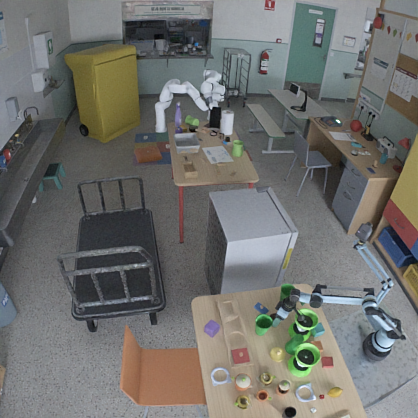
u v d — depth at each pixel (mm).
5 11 2350
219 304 1567
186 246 2872
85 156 4049
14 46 2691
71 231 2920
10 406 1574
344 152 2977
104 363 1938
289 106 4114
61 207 3192
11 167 2631
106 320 2208
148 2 4729
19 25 2731
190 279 2578
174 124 3272
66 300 2306
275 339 1437
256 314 1548
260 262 1941
